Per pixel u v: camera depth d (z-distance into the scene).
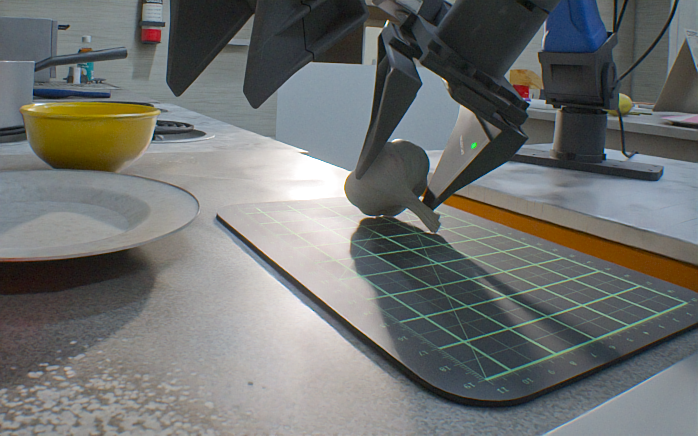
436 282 0.267
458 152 0.372
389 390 0.176
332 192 0.474
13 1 2.754
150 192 0.378
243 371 0.186
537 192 0.492
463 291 0.255
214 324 0.222
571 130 0.620
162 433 0.148
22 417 0.148
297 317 0.232
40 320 0.212
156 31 2.959
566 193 0.488
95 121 0.445
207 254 0.307
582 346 0.196
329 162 2.549
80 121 0.441
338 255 0.305
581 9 0.561
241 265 0.292
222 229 0.356
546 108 1.734
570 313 0.227
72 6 2.880
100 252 0.245
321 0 0.270
